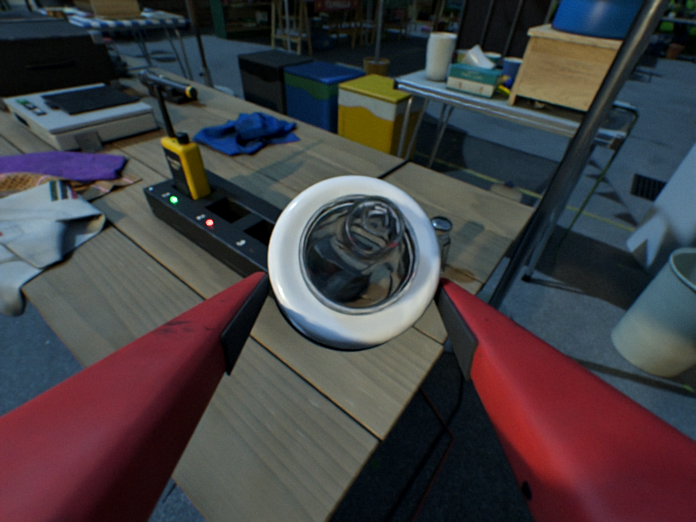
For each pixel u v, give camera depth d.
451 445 1.009
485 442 1.032
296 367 0.368
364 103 1.715
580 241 1.877
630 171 2.648
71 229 0.500
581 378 0.075
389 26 6.504
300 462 0.299
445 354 1.259
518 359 0.081
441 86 1.393
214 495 0.277
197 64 4.141
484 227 0.601
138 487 0.055
